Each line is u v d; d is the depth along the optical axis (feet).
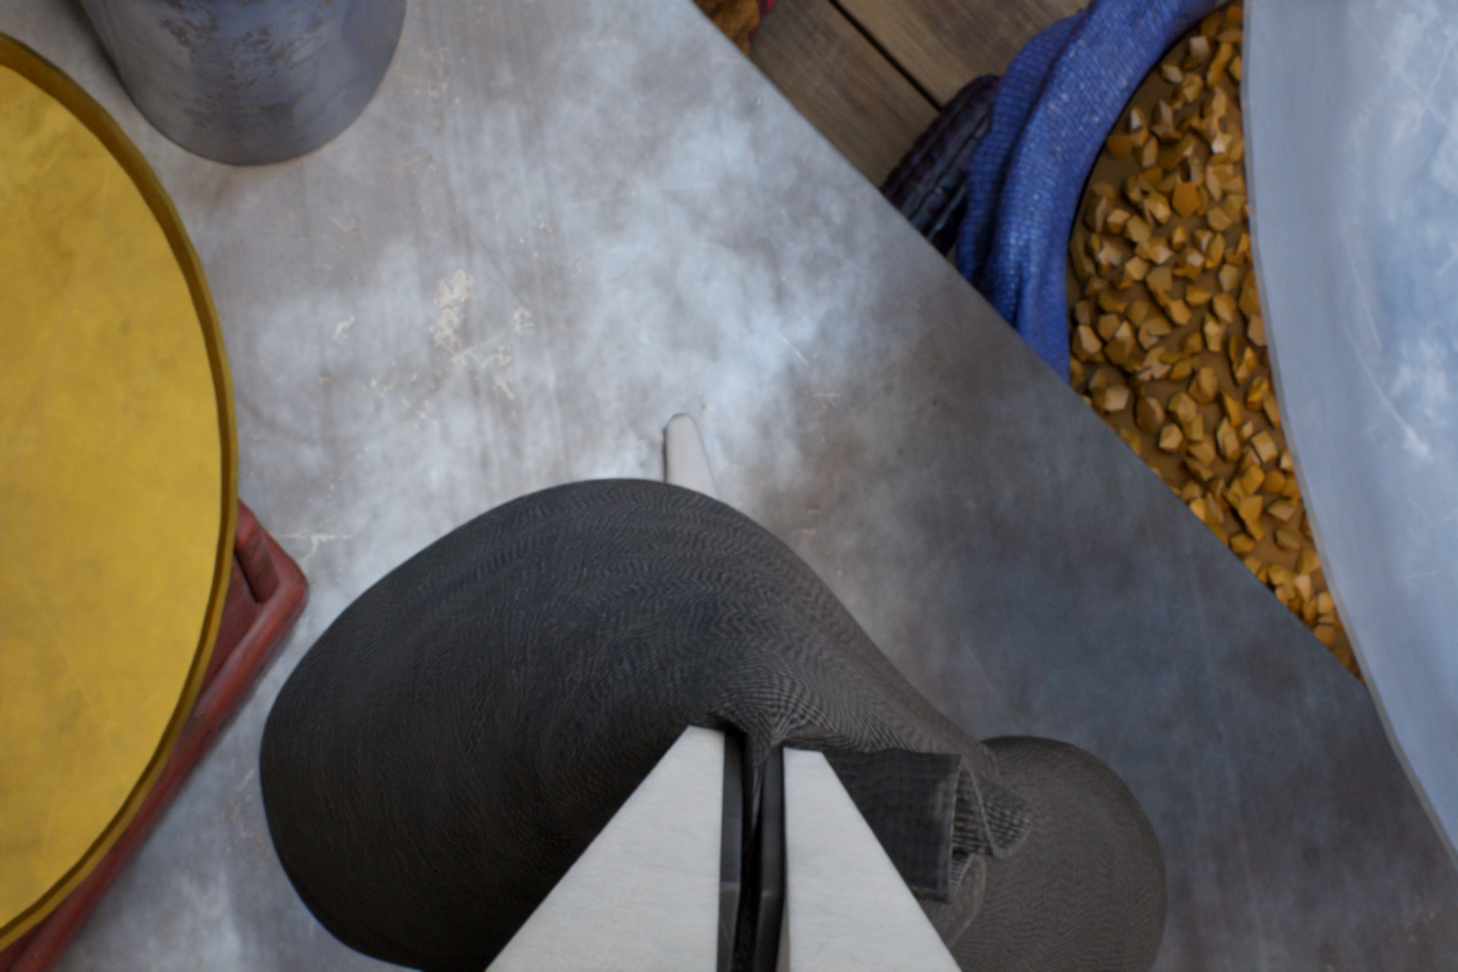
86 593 1.827
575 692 0.961
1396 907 2.231
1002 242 3.598
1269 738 2.253
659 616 0.970
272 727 1.313
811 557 2.258
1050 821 1.257
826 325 2.299
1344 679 2.267
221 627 2.034
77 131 1.890
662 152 2.320
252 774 2.194
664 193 2.313
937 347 2.301
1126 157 3.787
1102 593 2.268
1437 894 2.236
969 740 1.205
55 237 1.874
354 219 2.291
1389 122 1.400
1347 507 1.264
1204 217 3.722
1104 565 2.273
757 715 0.805
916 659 2.247
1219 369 3.668
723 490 2.265
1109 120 3.656
